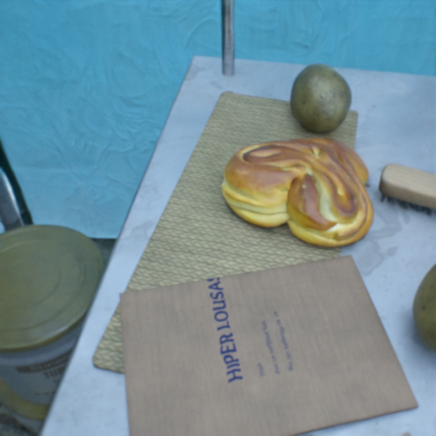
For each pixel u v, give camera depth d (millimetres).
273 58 1088
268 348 413
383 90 716
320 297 451
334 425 372
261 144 546
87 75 1158
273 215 499
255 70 741
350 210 483
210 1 1020
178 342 414
